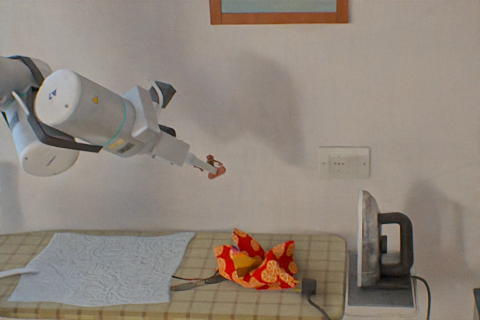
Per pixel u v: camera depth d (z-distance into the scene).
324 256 1.930
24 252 2.003
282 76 1.944
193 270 1.896
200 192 2.084
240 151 2.029
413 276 1.844
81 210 2.142
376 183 2.021
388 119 1.955
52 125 1.411
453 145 1.962
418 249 2.077
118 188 2.106
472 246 2.057
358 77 1.924
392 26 1.870
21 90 1.494
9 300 1.811
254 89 1.964
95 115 1.425
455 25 1.854
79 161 2.089
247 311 1.737
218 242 2.010
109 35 1.953
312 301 1.762
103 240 2.041
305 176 2.035
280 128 1.994
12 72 1.470
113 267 1.921
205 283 1.844
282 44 1.915
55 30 1.963
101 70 1.989
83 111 1.406
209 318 1.734
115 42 1.958
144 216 2.128
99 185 2.108
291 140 2.003
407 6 1.849
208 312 1.740
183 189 2.086
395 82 1.919
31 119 1.435
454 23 1.852
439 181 2.001
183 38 1.936
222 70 1.955
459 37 1.863
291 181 2.044
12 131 1.483
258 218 2.094
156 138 1.563
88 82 1.426
